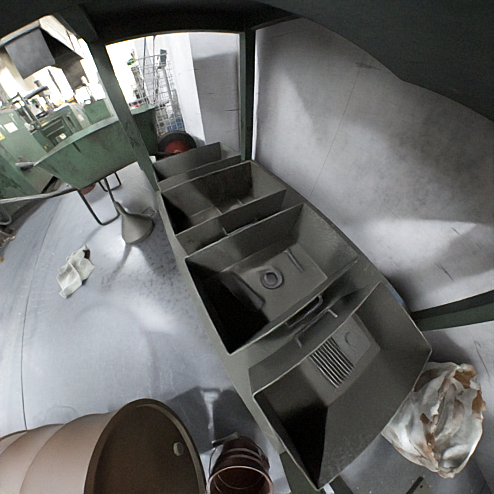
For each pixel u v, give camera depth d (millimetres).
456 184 156
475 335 152
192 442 268
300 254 442
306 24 198
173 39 407
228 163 515
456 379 162
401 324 211
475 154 101
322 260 390
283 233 450
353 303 248
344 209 488
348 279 394
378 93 205
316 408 226
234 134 829
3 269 602
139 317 495
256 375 223
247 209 375
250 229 327
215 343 323
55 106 1894
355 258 281
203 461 241
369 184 360
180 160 580
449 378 143
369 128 276
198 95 556
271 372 202
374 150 297
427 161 194
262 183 486
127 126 382
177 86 698
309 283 392
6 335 357
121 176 1101
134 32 180
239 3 163
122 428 165
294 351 234
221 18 226
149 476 121
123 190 965
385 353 249
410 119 181
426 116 150
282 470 218
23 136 768
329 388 247
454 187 162
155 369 399
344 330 311
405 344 207
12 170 683
